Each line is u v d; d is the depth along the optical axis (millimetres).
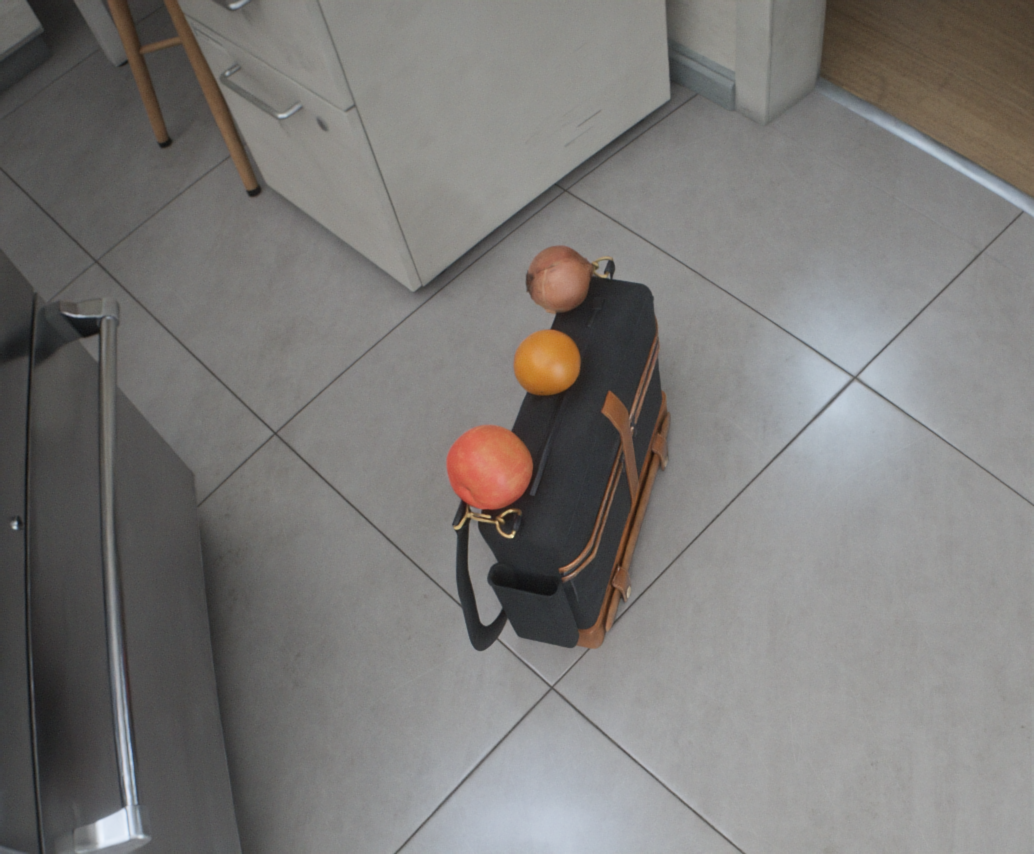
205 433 1382
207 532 1320
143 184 1586
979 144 1604
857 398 1400
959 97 1650
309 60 1055
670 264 1490
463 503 991
